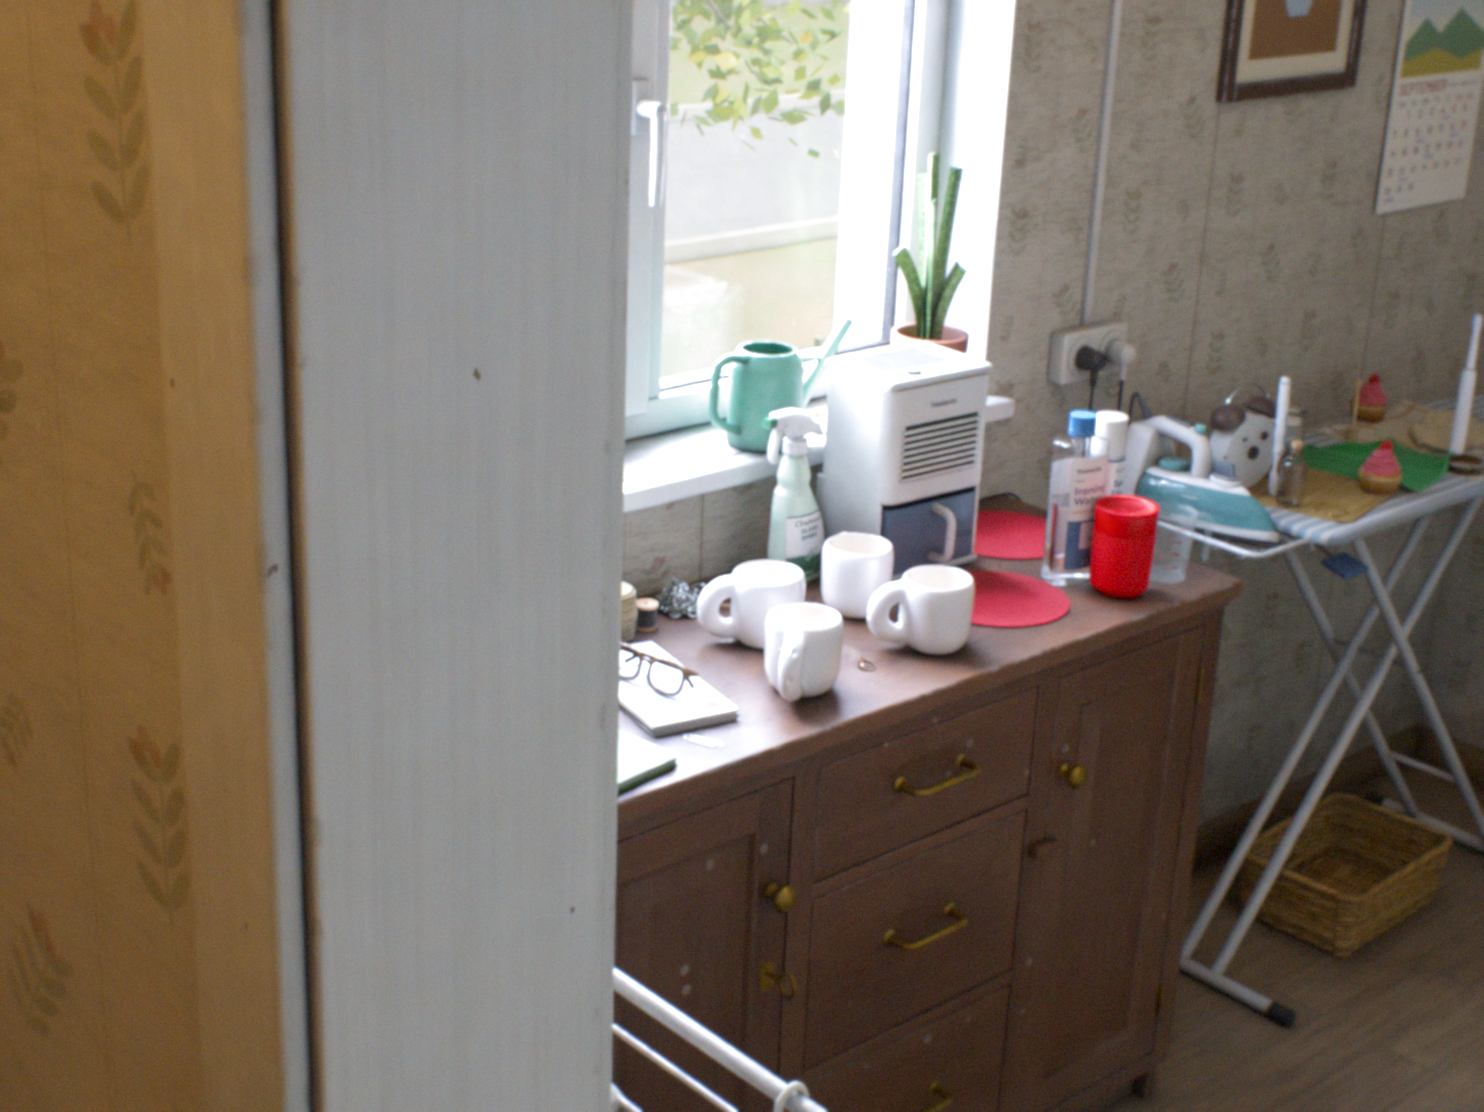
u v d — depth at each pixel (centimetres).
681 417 298.2
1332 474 342.9
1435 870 385.4
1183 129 335.4
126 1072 88.7
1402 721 441.2
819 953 261.1
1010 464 330.6
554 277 71.4
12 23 76.2
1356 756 430.8
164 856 81.3
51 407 80.6
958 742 267.6
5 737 91.3
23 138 77.5
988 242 314.1
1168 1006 321.1
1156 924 312.1
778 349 294.5
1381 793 430.5
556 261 71.3
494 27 67.0
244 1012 75.6
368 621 70.4
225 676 71.2
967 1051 288.8
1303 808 363.1
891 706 254.1
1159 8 323.0
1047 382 330.9
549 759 77.6
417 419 69.3
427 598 71.7
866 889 263.7
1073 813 290.7
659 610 278.1
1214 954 369.5
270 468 66.9
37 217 78.0
